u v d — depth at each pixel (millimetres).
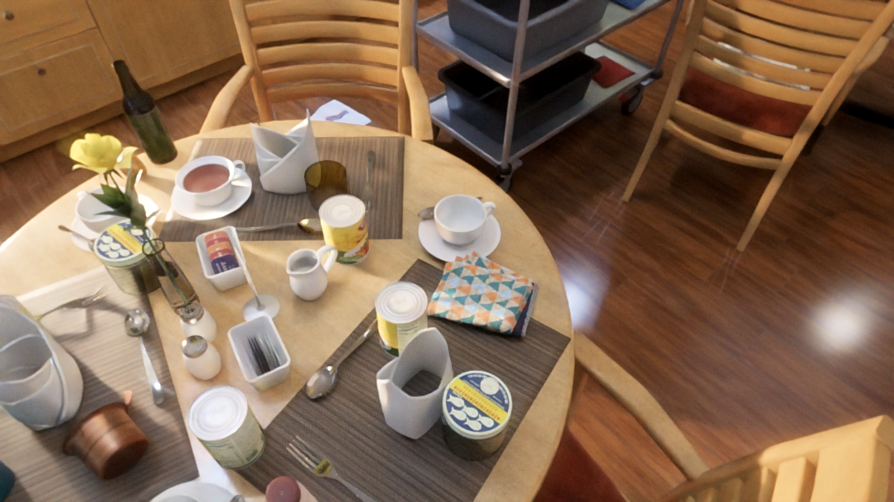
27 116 2171
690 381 1661
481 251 1011
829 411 1602
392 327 826
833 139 2379
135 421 823
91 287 978
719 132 1809
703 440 1548
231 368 880
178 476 773
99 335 916
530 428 819
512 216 1090
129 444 738
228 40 2531
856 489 546
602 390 1642
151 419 825
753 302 1842
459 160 1194
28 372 852
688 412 1599
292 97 1620
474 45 1876
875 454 559
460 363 886
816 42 1468
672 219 2079
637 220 2075
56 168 2248
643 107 2517
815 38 1461
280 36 1504
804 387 1649
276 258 1022
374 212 1095
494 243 1019
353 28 1501
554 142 2359
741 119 1757
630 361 1703
